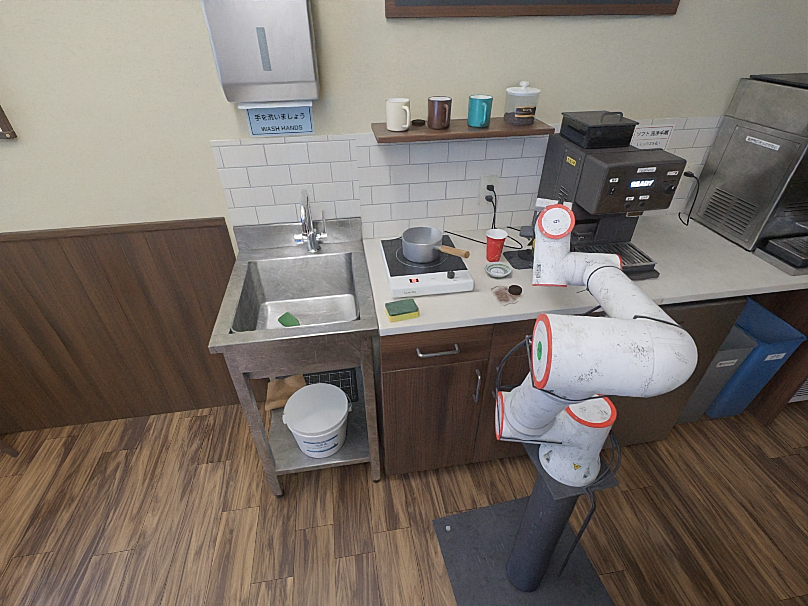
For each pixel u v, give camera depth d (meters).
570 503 1.101
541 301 1.352
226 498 1.747
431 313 1.304
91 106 1.308
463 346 1.365
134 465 1.876
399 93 1.430
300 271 1.639
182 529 1.645
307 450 1.641
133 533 1.634
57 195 1.443
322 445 1.607
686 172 1.739
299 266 1.625
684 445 1.939
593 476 1.015
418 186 1.624
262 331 1.239
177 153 1.427
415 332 1.295
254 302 1.592
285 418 1.591
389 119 1.339
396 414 1.512
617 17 1.402
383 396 1.444
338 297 1.726
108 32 1.209
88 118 1.325
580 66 1.474
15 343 1.739
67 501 1.742
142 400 2.035
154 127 1.370
